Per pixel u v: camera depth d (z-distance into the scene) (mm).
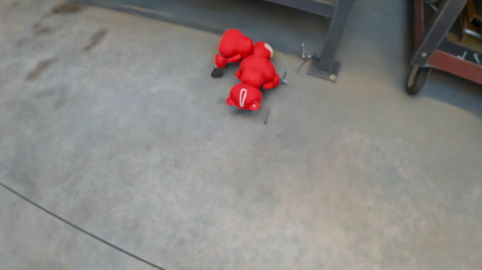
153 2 1083
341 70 919
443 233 663
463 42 791
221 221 679
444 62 729
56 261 617
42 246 631
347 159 764
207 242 654
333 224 678
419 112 846
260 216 687
